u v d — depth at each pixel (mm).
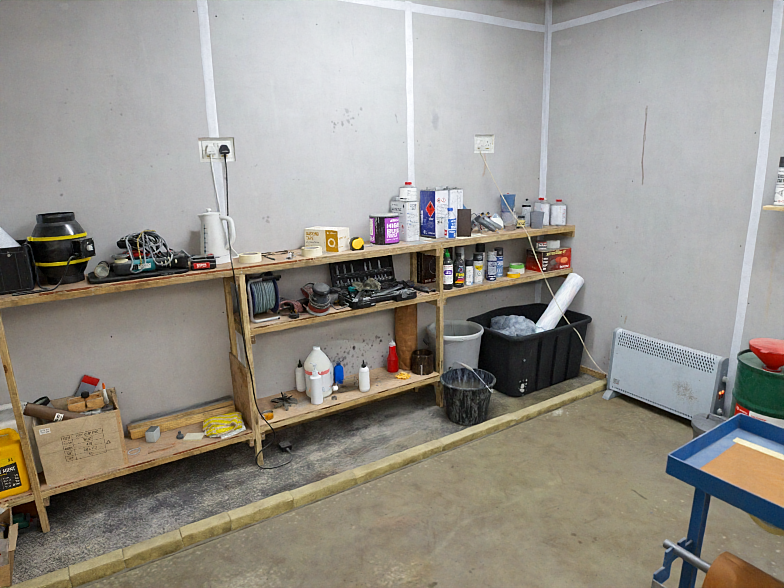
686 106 2953
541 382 3573
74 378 2502
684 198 3051
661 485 2544
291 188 2903
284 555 2157
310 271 3065
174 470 2741
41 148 2249
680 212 3085
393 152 3204
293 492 2474
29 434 2295
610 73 3323
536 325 3649
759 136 2659
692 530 1212
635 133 3247
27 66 2161
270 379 3064
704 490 1023
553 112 3754
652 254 3280
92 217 2411
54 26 2182
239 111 2671
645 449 2868
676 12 2908
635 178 3297
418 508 2439
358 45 2943
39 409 2263
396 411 3350
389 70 3078
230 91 2628
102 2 2258
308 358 3007
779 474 1061
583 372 3873
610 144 3408
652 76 3093
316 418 3269
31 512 2370
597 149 3497
